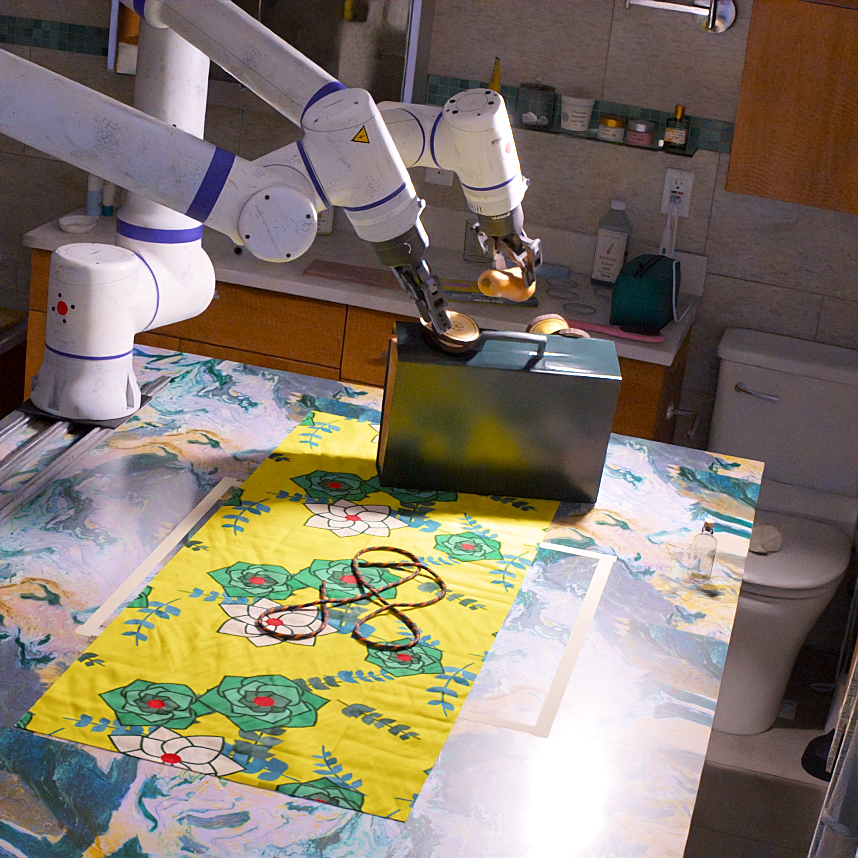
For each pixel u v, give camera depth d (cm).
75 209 519.4
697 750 252.7
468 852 226.3
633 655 278.7
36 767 238.4
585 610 292.2
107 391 346.9
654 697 266.5
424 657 273.7
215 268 448.2
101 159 241.5
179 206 244.2
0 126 241.8
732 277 456.8
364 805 234.8
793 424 441.6
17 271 532.4
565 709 261.7
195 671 265.1
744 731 431.0
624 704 264.0
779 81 419.1
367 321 440.5
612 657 277.6
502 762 247.0
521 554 310.5
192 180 241.5
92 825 226.8
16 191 524.5
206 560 300.0
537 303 436.1
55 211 521.9
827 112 417.0
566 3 451.0
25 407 351.2
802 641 422.6
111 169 242.3
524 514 326.6
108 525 310.3
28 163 520.3
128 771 239.1
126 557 299.2
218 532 310.5
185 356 393.6
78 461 334.9
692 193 454.0
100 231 471.5
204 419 359.6
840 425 437.1
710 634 287.0
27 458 332.6
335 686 263.7
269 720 253.5
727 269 456.5
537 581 301.3
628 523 326.4
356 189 255.9
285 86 307.7
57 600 283.3
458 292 436.5
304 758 244.7
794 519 433.3
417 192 481.1
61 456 331.4
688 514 332.2
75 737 245.8
